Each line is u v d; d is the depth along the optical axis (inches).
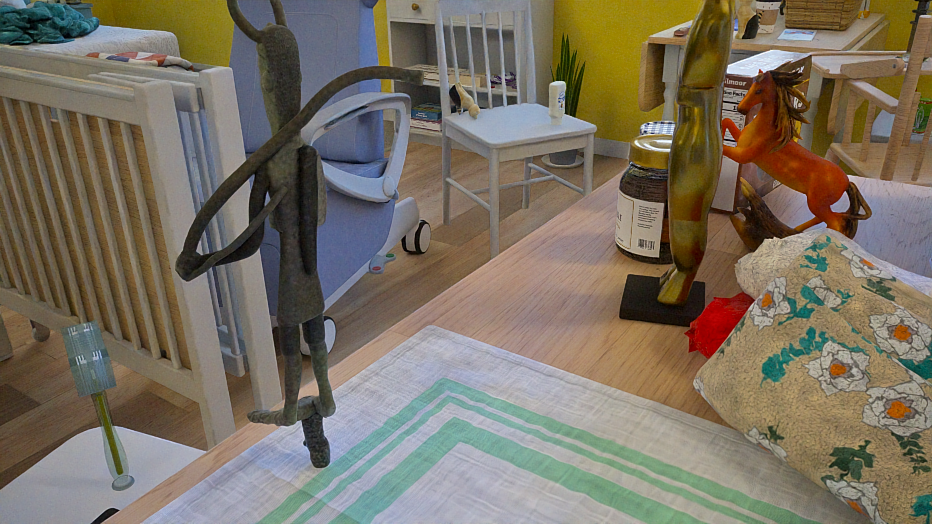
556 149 102.81
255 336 63.00
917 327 16.09
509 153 99.78
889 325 16.18
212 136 55.77
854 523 14.48
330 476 16.04
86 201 60.53
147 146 51.65
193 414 75.81
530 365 19.76
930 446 14.14
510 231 116.60
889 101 67.60
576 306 22.68
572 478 15.79
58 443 72.12
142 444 31.47
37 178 65.30
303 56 92.67
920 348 15.83
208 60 209.88
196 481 16.07
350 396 18.68
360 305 95.89
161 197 52.99
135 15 221.23
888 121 102.31
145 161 54.70
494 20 139.28
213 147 56.19
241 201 58.52
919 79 115.81
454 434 17.24
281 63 12.53
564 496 15.31
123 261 61.99
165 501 15.55
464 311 22.56
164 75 58.36
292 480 15.96
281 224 13.69
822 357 15.92
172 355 61.28
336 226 83.00
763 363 16.38
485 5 109.50
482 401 18.37
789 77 23.02
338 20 90.13
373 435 17.28
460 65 161.43
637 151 24.19
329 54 91.08
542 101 149.83
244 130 94.76
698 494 15.29
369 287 100.40
